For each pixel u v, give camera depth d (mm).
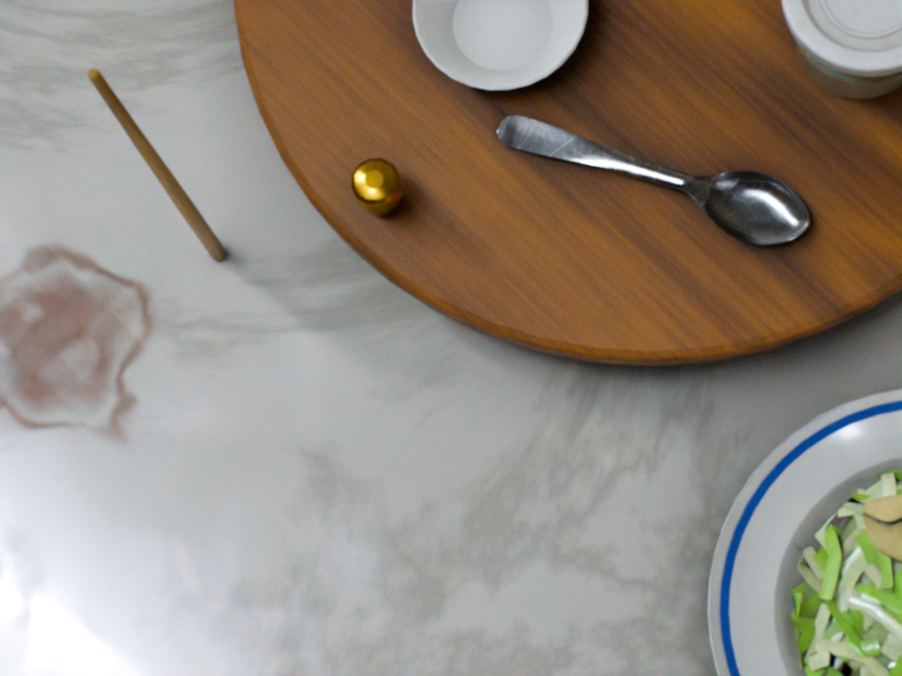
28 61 1073
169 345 1033
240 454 1018
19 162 1061
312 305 1032
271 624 999
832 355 1004
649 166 971
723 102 987
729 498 993
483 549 998
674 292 969
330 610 998
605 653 983
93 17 1075
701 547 990
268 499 1012
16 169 1060
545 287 975
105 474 1022
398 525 1004
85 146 1060
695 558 989
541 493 1002
